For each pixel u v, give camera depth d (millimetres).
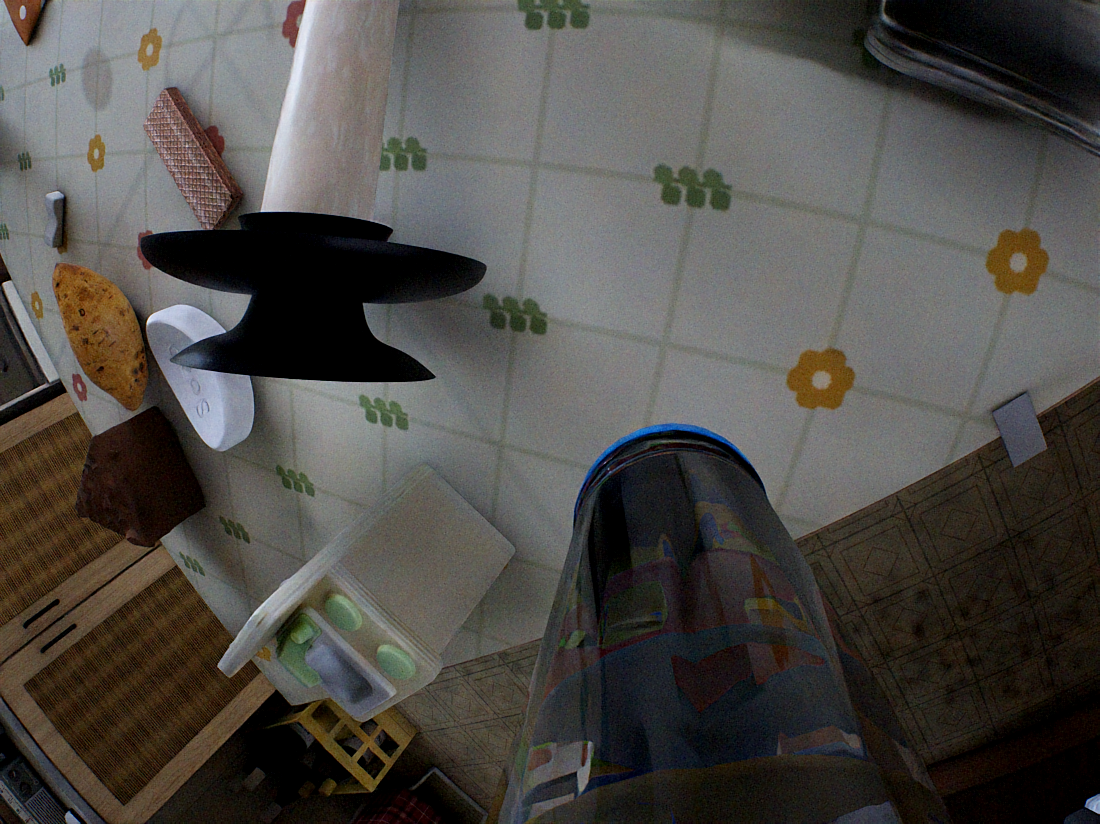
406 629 268
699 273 252
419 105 269
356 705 290
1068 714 905
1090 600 830
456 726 1598
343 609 263
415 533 306
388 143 282
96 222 389
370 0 216
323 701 1533
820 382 248
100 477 379
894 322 227
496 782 1648
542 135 255
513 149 262
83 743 1007
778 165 224
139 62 323
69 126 370
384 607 269
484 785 1679
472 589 304
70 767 957
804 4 196
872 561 990
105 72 338
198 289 366
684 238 249
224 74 302
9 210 443
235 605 485
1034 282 196
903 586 982
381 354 227
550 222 268
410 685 271
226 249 177
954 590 944
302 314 221
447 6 247
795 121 215
